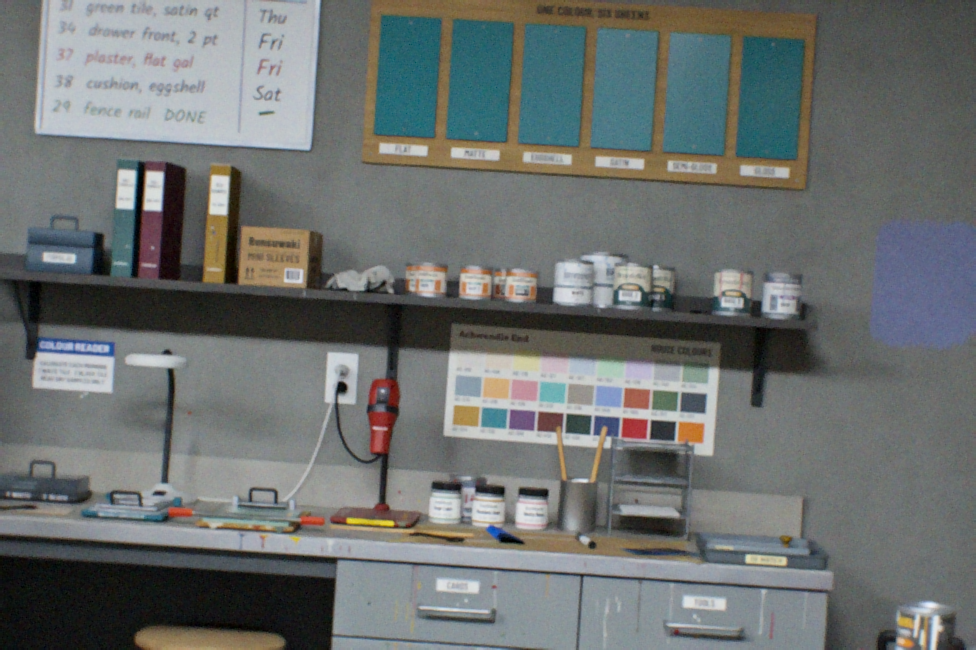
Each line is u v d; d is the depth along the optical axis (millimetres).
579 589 4147
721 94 4695
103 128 4759
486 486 4545
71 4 4760
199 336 4763
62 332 4775
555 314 4732
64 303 4774
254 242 4547
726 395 4719
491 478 4720
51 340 4774
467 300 4489
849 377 4709
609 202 4726
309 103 4736
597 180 4726
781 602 4132
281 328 4756
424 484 4726
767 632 4134
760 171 4700
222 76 4748
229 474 4743
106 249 4769
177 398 4766
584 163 4715
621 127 4704
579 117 4707
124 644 4724
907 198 4701
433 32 4718
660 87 4708
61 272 4568
